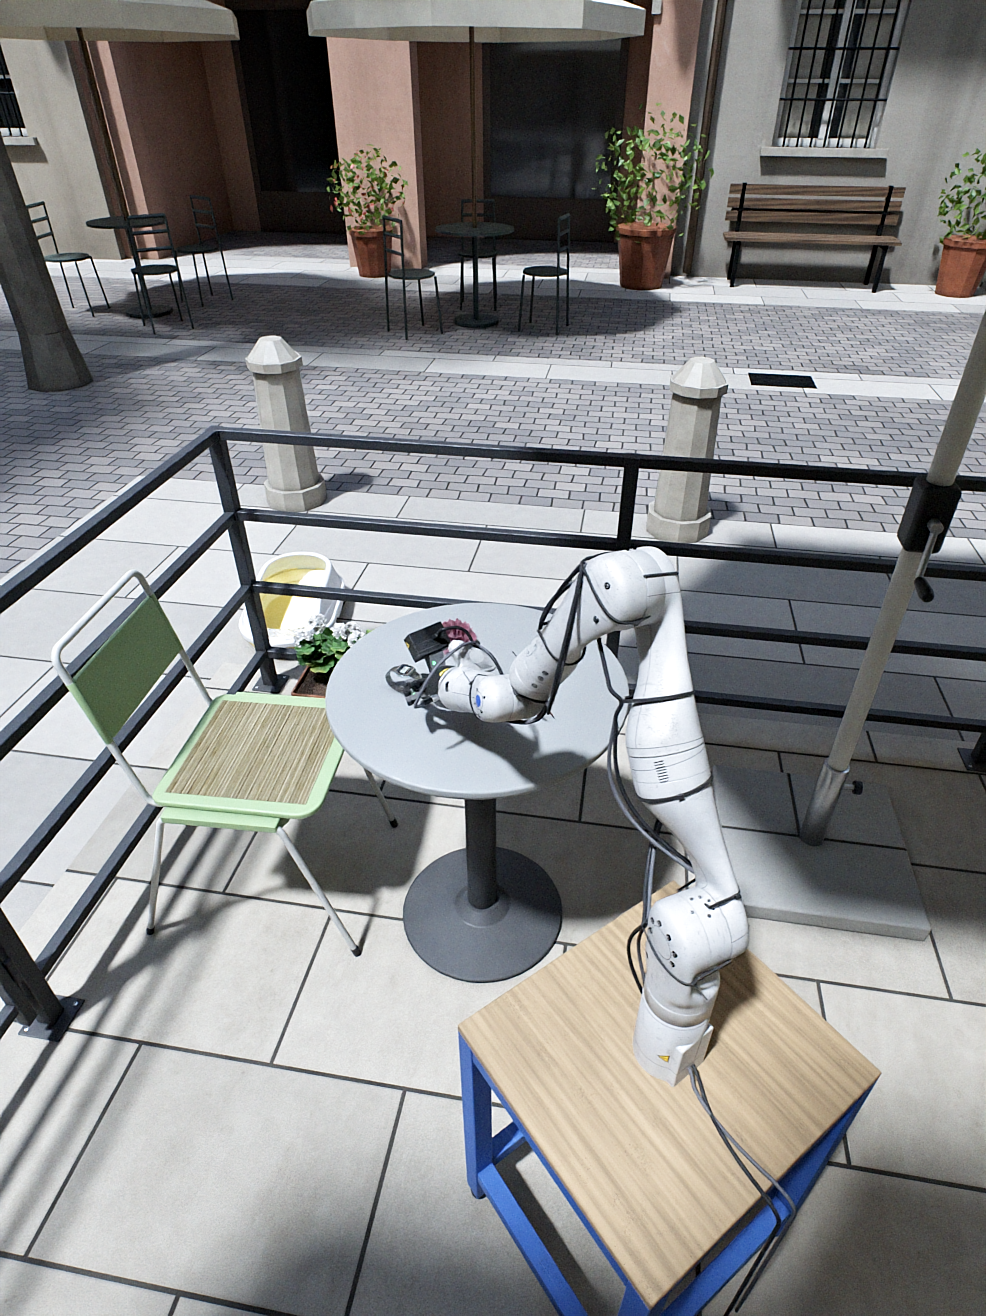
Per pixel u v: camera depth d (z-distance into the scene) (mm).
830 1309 1350
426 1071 1671
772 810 2202
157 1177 1507
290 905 2006
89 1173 1512
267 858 2127
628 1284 916
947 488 1480
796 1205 1327
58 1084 1646
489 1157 1389
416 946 1896
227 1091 1636
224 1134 1569
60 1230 1437
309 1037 1729
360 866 2107
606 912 1993
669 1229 938
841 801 2231
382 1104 1617
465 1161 1532
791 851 2085
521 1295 1363
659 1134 1023
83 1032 1736
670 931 905
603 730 1438
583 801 2301
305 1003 1793
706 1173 987
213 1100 1622
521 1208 1468
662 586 887
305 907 2001
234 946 1910
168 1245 1419
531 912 1965
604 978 1201
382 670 1581
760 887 1991
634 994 1180
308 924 1961
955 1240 1431
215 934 1937
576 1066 1093
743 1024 1143
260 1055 1697
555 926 1943
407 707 1488
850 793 2257
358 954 1885
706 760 914
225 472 2251
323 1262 1400
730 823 2163
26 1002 1654
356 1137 1566
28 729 1578
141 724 1966
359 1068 1675
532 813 2262
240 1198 1480
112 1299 1356
